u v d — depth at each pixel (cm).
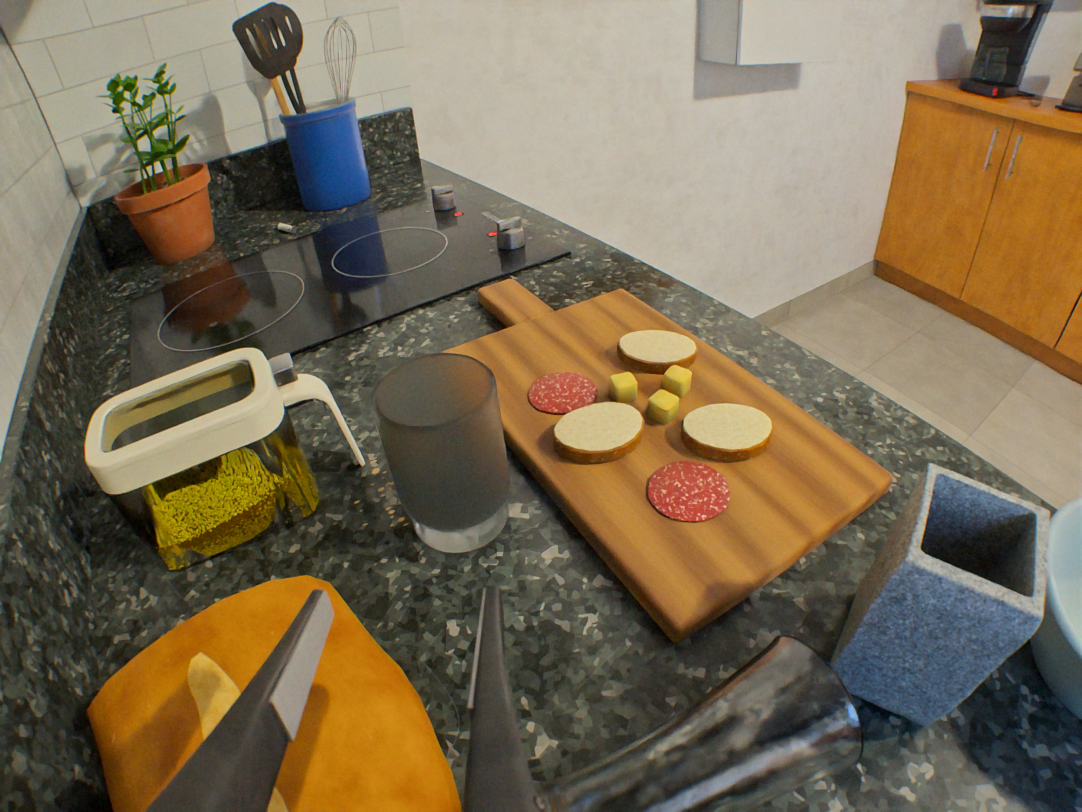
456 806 21.1
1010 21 153.8
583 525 35.6
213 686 20.9
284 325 59.7
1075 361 178.9
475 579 34.8
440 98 106.2
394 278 65.9
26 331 42.7
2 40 60.7
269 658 13.6
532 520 38.0
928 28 178.1
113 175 80.3
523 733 27.3
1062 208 159.6
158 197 70.8
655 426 41.5
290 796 18.2
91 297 65.9
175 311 65.4
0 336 36.8
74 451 42.1
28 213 52.0
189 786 9.8
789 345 51.3
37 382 38.8
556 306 59.1
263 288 67.4
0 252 41.3
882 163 206.2
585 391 44.8
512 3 102.1
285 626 23.9
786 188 179.8
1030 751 22.6
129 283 76.1
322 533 38.2
